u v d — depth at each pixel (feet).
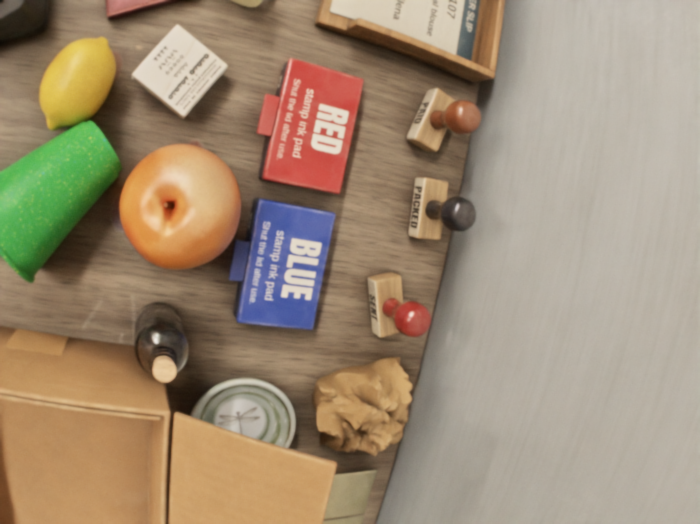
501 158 1.475
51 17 0.960
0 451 1.082
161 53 1.041
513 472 1.227
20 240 0.854
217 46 1.164
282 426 1.394
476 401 1.429
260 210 1.232
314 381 1.464
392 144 1.418
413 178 1.466
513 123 1.435
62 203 0.917
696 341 0.808
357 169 1.389
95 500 1.229
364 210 1.422
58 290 1.116
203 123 1.195
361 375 1.431
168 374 0.950
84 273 1.140
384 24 1.286
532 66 1.366
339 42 1.292
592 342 1.075
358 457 1.587
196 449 0.917
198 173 0.981
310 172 1.265
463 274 1.585
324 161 1.274
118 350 1.158
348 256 1.430
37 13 0.847
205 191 0.982
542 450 1.152
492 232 1.479
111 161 0.988
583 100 1.171
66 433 1.167
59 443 1.161
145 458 1.277
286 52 1.240
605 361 1.028
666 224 0.916
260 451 0.892
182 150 1.002
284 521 0.899
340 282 1.435
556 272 1.219
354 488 1.594
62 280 1.117
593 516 0.945
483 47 1.410
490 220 1.494
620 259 1.030
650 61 0.956
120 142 1.117
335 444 1.408
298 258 1.297
